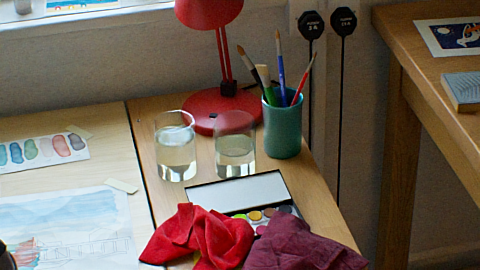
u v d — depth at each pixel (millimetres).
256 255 1490
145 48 1936
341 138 2161
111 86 1965
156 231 1587
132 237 1600
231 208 1639
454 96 1641
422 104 1859
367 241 2346
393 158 2063
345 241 1582
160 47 1942
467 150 1583
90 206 1671
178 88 2002
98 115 1912
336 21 1919
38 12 1869
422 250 2404
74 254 1566
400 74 1950
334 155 2183
